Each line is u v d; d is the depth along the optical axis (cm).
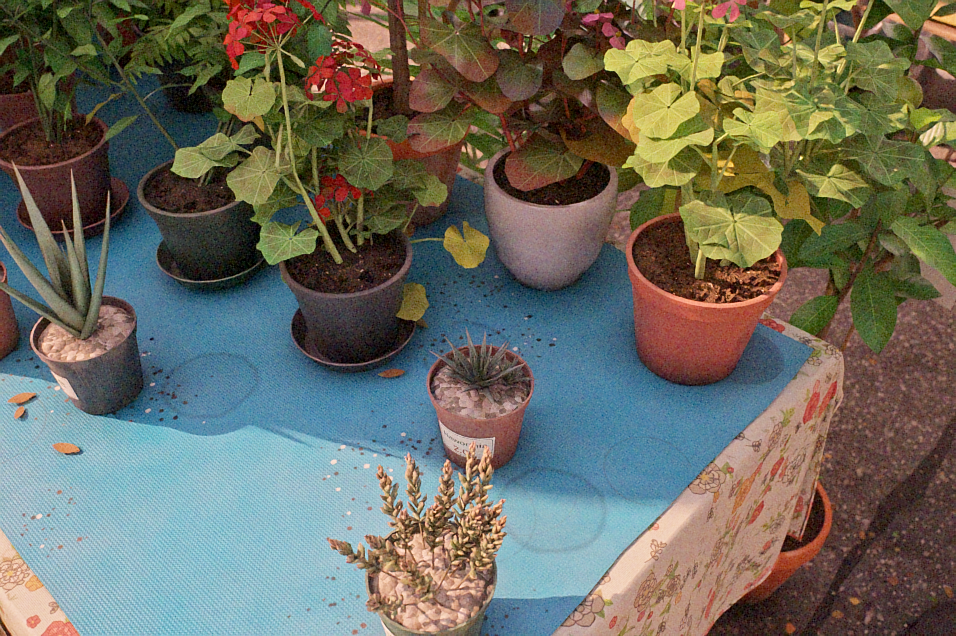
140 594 69.4
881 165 70.1
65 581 70.3
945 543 160.6
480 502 60.9
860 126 68.1
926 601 151.8
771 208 72.6
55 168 97.0
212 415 83.6
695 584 80.7
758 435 81.9
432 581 57.7
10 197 111.6
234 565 71.4
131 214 108.7
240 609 68.5
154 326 93.2
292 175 82.5
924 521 164.2
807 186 69.2
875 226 98.0
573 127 85.5
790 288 215.5
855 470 173.3
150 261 101.6
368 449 80.5
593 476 78.1
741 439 81.5
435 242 104.3
